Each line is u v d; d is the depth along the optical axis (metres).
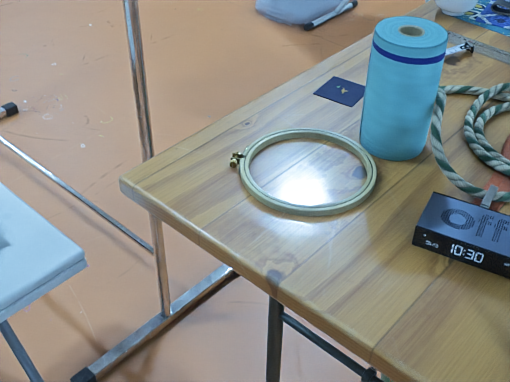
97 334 1.491
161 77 2.448
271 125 0.826
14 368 1.415
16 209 0.933
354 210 0.697
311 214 0.685
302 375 1.413
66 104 2.283
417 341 0.560
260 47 2.661
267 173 0.746
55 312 1.540
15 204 0.942
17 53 2.582
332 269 0.627
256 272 0.627
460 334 0.567
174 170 0.747
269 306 0.974
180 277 1.637
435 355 0.549
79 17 2.862
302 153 0.779
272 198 0.697
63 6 2.953
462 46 0.990
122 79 2.431
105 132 2.148
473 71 0.950
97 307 1.555
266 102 0.870
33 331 1.495
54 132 2.143
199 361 1.437
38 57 2.558
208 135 0.806
